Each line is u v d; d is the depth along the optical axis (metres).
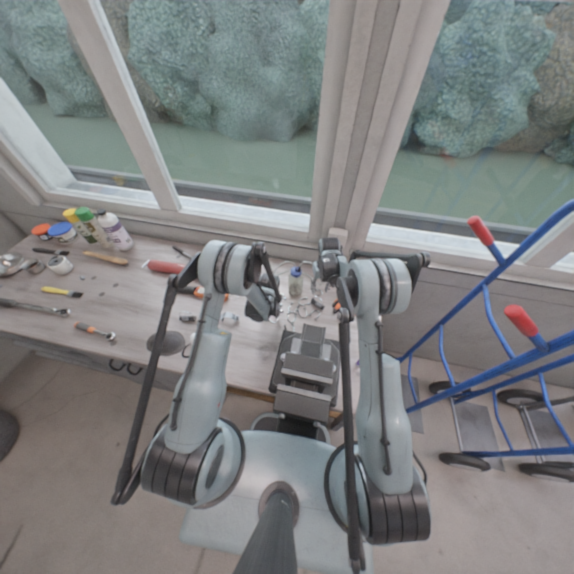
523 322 0.520
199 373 0.403
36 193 1.383
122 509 1.310
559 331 1.302
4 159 1.226
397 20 0.566
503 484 1.410
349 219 1.024
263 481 0.529
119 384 1.716
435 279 1.196
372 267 0.383
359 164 0.843
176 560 1.198
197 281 1.196
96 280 1.187
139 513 1.302
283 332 0.975
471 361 1.759
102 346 0.973
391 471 0.352
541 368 1.083
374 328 0.381
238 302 1.122
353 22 0.584
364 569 0.330
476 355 1.679
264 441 0.576
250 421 1.587
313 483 0.529
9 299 1.072
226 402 1.657
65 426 1.548
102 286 1.164
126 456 0.377
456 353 1.715
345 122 0.750
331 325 1.056
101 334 0.992
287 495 0.501
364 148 0.796
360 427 0.397
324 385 0.646
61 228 1.312
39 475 1.393
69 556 1.200
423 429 1.579
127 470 0.377
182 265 1.187
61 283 1.171
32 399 1.643
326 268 0.700
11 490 1.350
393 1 0.548
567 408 1.677
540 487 1.405
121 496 0.369
